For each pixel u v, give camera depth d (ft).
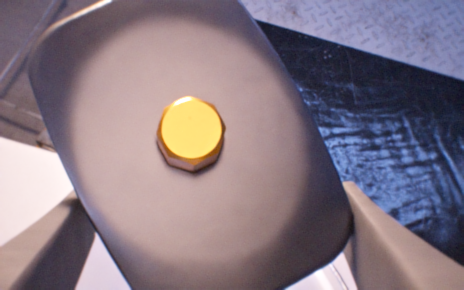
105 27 0.507
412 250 0.404
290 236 0.492
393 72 6.045
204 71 0.507
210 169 0.495
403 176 5.595
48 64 0.502
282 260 0.490
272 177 0.498
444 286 0.352
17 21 5.908
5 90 5.600
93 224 0.482
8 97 5.574
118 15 0.510
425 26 6.228
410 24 6.222
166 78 0.504
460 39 6.200
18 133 5.440
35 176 2.775
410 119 5.845
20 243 0.410
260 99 0.507
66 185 2.770
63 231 0.452
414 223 5.419
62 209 0.479
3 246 0.404
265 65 0.512
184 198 0.489
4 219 2.683
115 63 0.502
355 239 0.501
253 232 0.490
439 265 0.381
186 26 0.512
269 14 6.168
